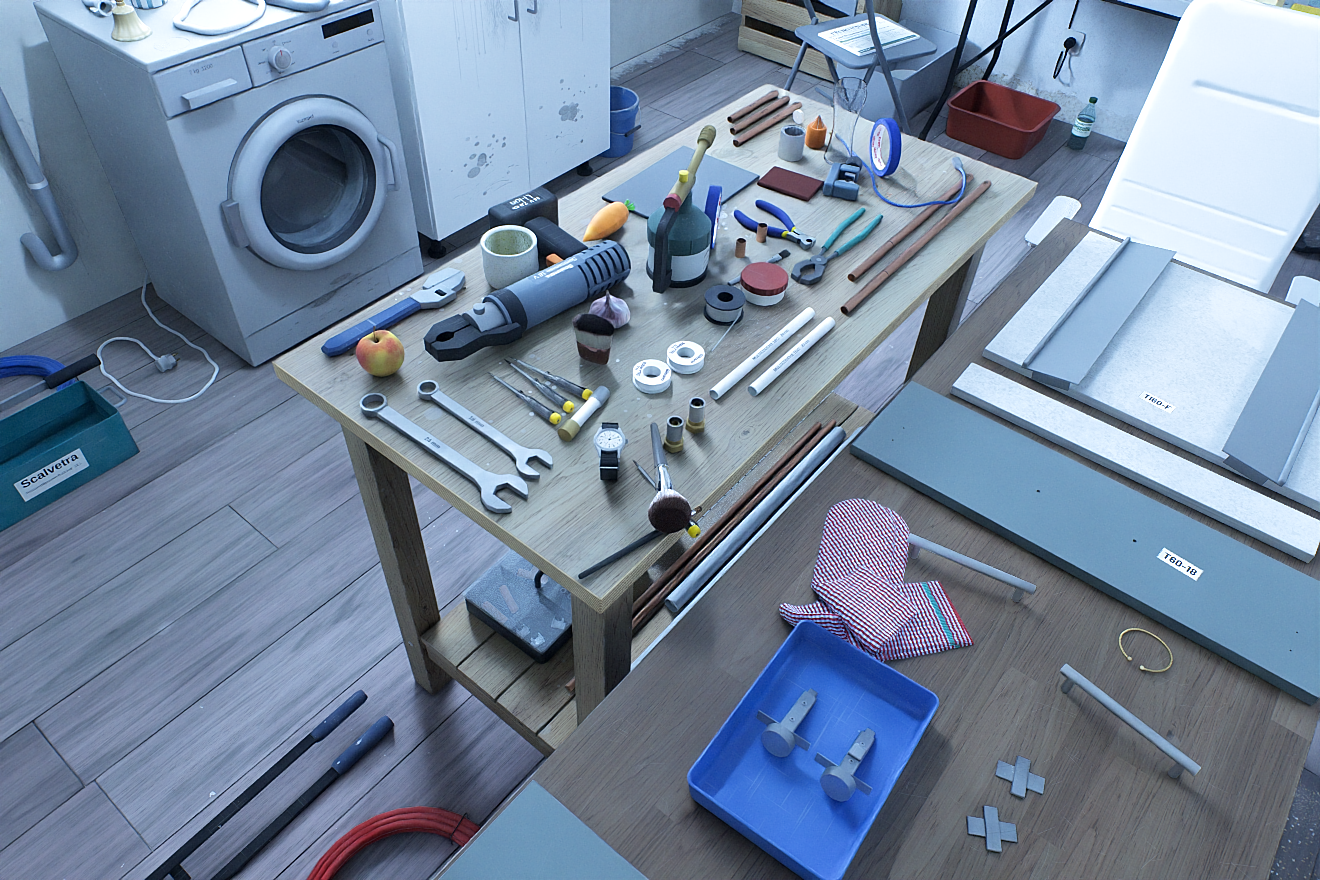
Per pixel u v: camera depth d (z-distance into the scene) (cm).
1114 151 358.9
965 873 88.5
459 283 136.8
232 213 219.5
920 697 98.9
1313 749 183.2
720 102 377.1
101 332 260.7
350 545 210.6
